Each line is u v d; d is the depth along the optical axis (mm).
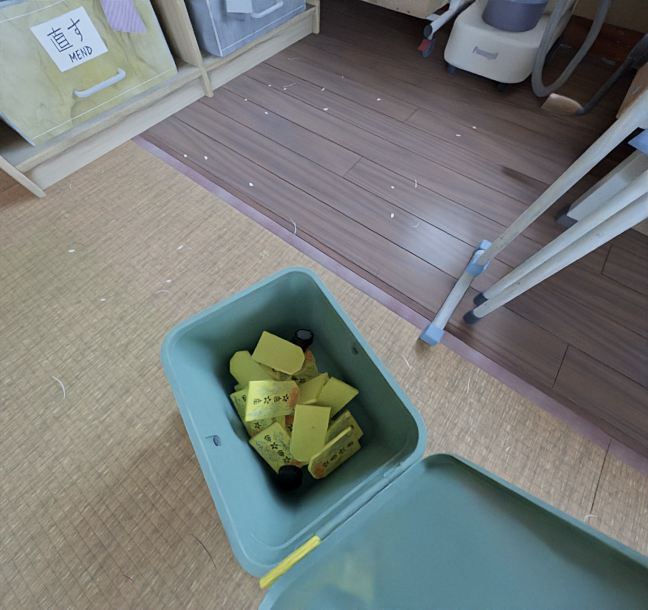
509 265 540
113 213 601
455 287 497
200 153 689
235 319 333
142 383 440
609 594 99
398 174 655
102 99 624
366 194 625
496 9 708
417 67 877
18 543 350
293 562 187
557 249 333
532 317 490
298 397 360
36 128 567
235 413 367
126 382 441
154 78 681
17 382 440
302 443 343
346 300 506
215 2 665
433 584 135
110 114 636
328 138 716
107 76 608
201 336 320
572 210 550
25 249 557
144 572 338
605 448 397
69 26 519
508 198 621
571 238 314
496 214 599
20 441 403
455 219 593
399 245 561
